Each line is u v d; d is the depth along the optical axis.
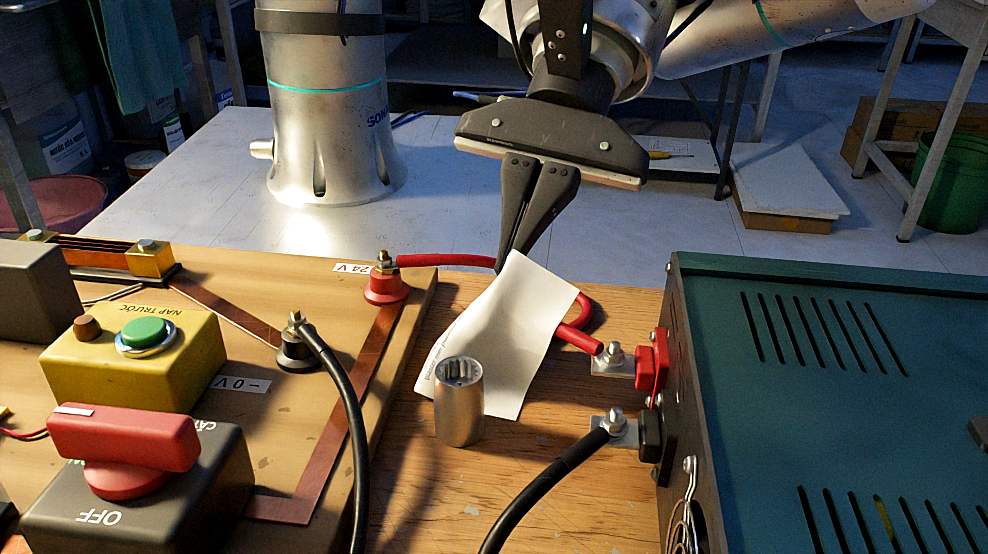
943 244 2.232
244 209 0.734
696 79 2.895
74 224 1.666
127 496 0.299
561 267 2.066
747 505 0.252
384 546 0.355
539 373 0.470
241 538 0.340
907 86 3.645
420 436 0.419
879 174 2.685
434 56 3.104
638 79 0.493
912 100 2.690
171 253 0.530
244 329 0.476
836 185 2.592
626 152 0.431
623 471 0.400
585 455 0.331
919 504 0.254
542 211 0.431
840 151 2.842
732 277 0.382
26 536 0.295
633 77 0.493
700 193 2.510
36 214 1.466
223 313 0.491
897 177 2.297
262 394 0.425
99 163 2.139
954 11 2.077
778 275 0.377
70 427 0.297
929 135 2.344
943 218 2.265
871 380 0.312
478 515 0.372
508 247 0.429
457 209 0.744
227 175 0.803
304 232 0.695
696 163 2.455
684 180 2.601
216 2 2.075
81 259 0.523
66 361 0.388
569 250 2.151
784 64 3.947
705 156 2.510
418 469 0.398
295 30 0.653
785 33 0.490
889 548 0.238
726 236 2.246
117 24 1.527
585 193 2.491
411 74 2.872
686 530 0.267
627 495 0.385
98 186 1.803
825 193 2.301
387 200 0.758
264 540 0.339
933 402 0.301
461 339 0.433
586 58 0.435
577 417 0.436
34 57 1.403
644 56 0.446
